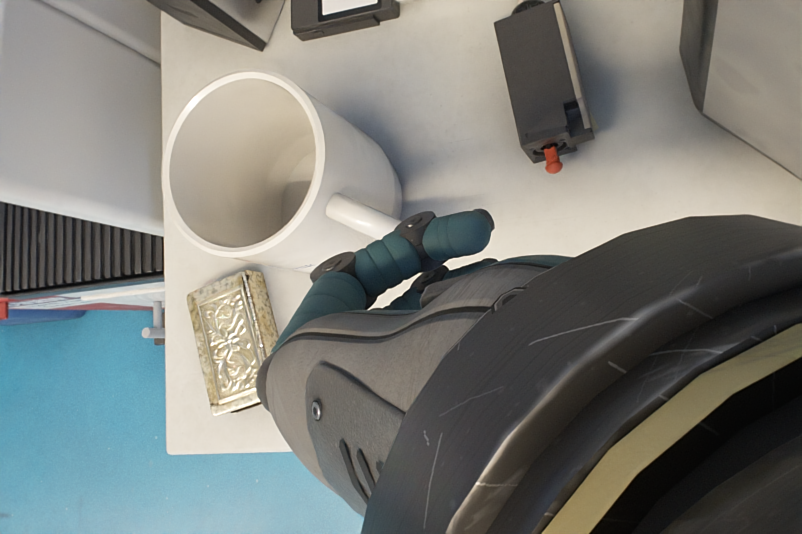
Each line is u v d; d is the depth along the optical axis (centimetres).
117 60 44.4
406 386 8.6
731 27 20.8
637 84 32.3
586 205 32.5
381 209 32.7
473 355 5.4
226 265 39.5
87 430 138.7
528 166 33.7
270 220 36.8
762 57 21.0
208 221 31.4
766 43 20.1
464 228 16.9
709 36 22.4
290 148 36.6
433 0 36.6
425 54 36.4
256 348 36.0
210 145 32.0
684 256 5.1
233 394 36.3
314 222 28.1
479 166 34.7
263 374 14.0
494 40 35.1
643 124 32.0
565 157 33.1
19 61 37.2
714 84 25.4
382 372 9.3
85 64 41.8
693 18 23.6
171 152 30.0
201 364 37.3
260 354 36.0
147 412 133.9
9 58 36.6
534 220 33.3
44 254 62.6
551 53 30.7
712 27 21.7
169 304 40.6
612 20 33.1
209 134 31.7
